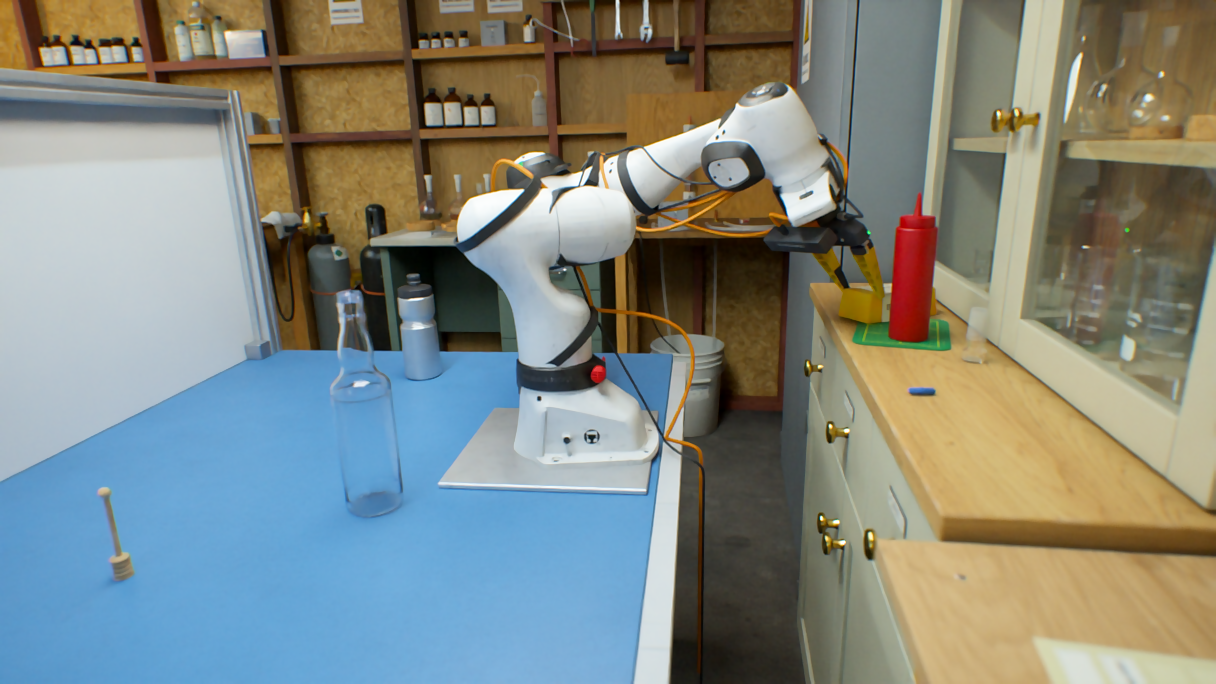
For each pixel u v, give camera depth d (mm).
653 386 1385
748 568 2058
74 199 1180
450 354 1630
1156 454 627
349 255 3415
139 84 1263
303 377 1498
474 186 3227
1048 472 639
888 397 829
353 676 652
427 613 737
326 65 3166
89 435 1213
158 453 1143
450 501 964
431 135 3102
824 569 1312
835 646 1135
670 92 2987
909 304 1016
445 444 1146
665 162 1231
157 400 1365
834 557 1159
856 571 1011
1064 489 609
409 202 3295
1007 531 572
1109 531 559
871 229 1445
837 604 1123
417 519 921
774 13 2844
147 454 1141
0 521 946
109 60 3256
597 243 1002
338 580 797
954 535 579
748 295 3177
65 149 1162
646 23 2781
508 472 1024
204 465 1095
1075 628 470
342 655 679
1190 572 525
